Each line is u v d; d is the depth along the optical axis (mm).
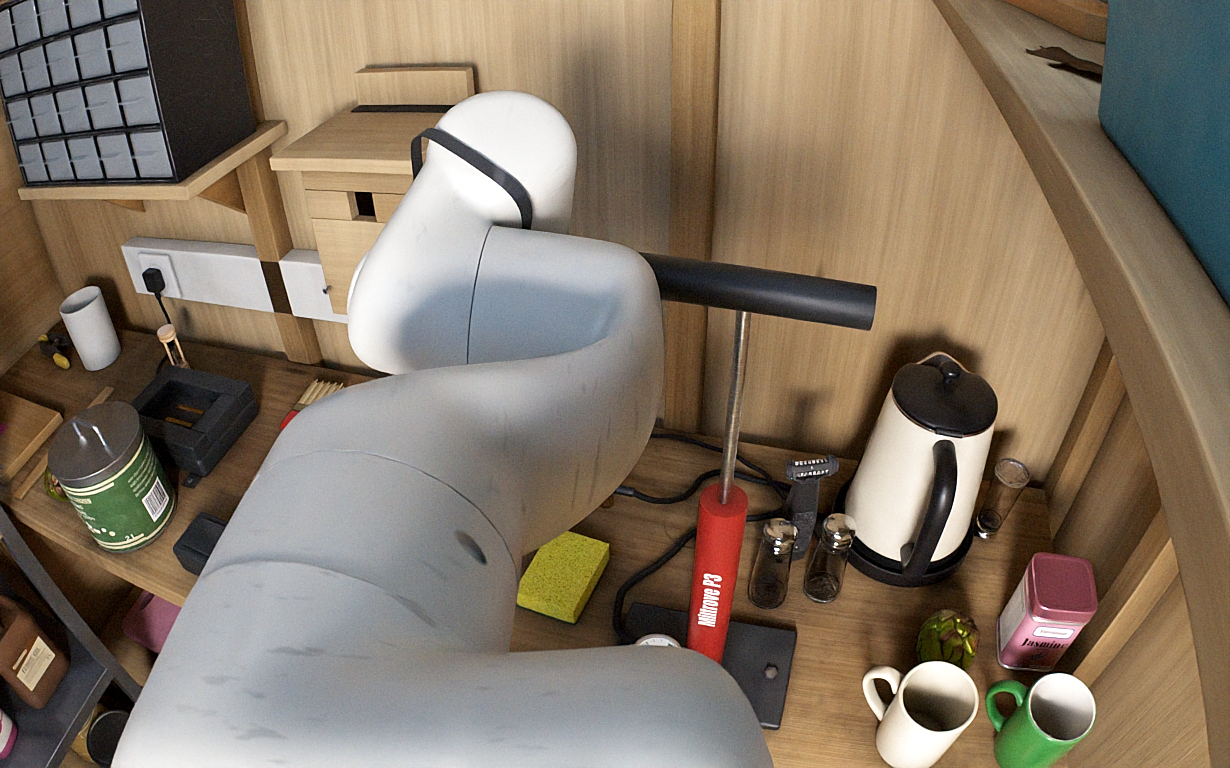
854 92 741
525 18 782
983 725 675
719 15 717
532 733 110
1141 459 730
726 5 720
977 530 865
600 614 812
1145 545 615
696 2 691
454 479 195
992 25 415
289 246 1068
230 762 106
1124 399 805
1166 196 190
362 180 749
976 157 742
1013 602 733
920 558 722
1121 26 216
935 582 821
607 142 855
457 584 171
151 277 1109
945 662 640
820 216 842
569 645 781
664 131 829
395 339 324
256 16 847
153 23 673
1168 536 569
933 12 661
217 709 116
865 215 825
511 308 321
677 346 959
